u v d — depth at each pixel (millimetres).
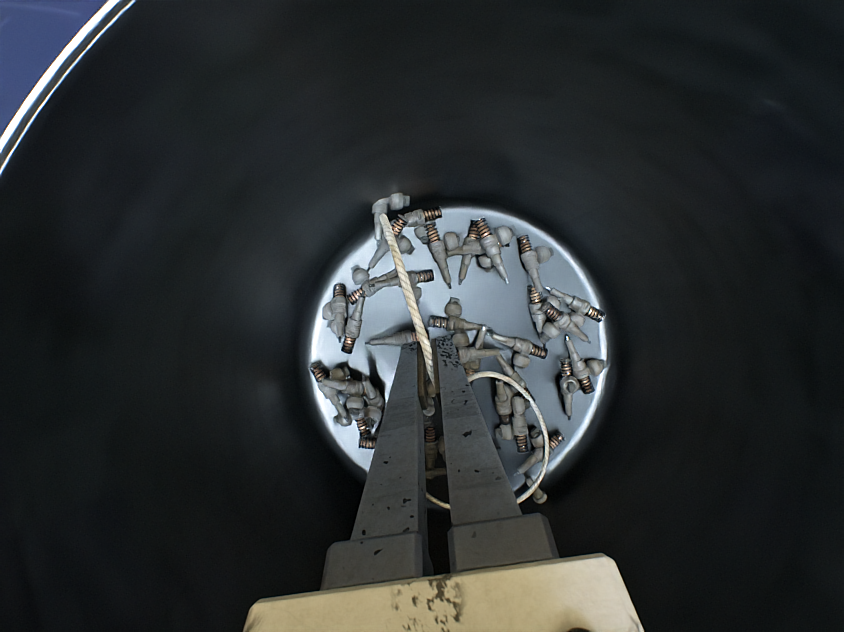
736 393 232
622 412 314
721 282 224
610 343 328
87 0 298
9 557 119
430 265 320
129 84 108
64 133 103
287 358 299
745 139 165
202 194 154
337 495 293
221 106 133
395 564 86
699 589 213
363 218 293
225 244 186
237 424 232
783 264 190
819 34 125
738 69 144
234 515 209
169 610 159
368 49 145
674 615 212
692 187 201
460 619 63
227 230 181
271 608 71
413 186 277
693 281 241
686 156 189
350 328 304
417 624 64
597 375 333
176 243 158
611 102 179
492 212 319
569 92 180
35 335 122
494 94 186
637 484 277
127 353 155
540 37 152
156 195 138
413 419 125
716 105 160
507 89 182
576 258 322
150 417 170
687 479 249
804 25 125
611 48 153
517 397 309
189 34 109
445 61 161
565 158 231
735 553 210
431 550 289
